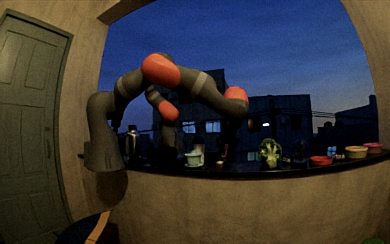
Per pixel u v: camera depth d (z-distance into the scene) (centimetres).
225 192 70.9
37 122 75.3
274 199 62.8
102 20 129.1
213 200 72.7
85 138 124.2
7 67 38.7
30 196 56.5
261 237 62.8
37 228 50.9
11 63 42.0
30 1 34.6
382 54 37.1
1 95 37.3
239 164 82.7
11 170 44.2
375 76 51.6
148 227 85.7
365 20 41.3
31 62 62.8
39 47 67.1
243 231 66.4
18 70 51.0
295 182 60.0
